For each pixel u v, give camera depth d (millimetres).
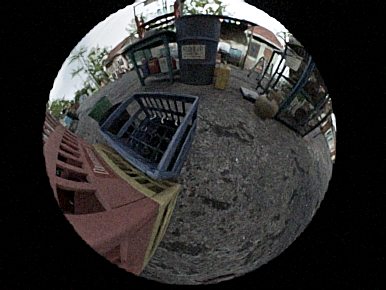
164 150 408
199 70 689
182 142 446
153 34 305
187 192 316
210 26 228
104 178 68
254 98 656
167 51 527
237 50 2301
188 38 364
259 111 518
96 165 80
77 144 70
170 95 274
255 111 581
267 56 1591
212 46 439
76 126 777
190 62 612
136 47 434
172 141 159
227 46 2320
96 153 128
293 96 238
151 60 717
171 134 435
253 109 620
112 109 400
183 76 830
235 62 2938
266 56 1636
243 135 464
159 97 307
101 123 327
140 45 420
